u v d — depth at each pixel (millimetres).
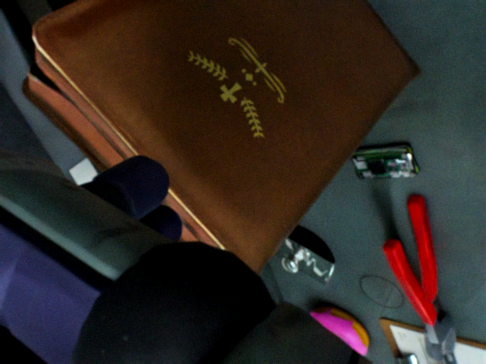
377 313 629
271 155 252
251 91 259
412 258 516
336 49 311
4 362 54
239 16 272
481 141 375
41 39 208
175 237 121
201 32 253
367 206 507
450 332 539
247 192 236
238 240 228
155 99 225
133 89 220
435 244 480
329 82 297
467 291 495
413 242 498
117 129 214
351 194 510
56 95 236
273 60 276
